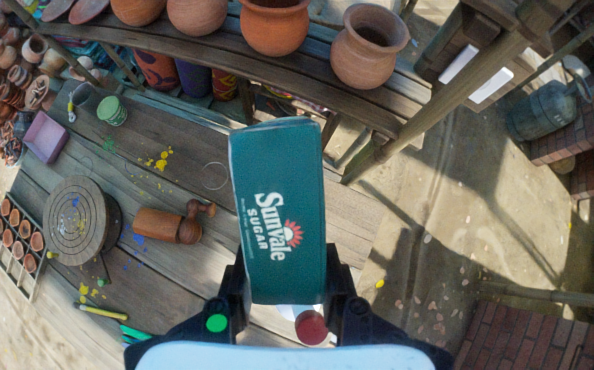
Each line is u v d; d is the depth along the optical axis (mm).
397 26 238
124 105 600
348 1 540
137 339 459
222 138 552
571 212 1033
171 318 478
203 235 510
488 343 819
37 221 543
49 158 557
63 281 514
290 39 291
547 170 1137
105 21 411
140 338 460
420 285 1122
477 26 113
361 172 470
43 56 1305
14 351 1210
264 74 341
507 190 1159
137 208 536
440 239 1160
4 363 1189
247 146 98
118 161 566
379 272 1165
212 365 63
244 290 113
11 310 1284
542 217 1078
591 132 633
